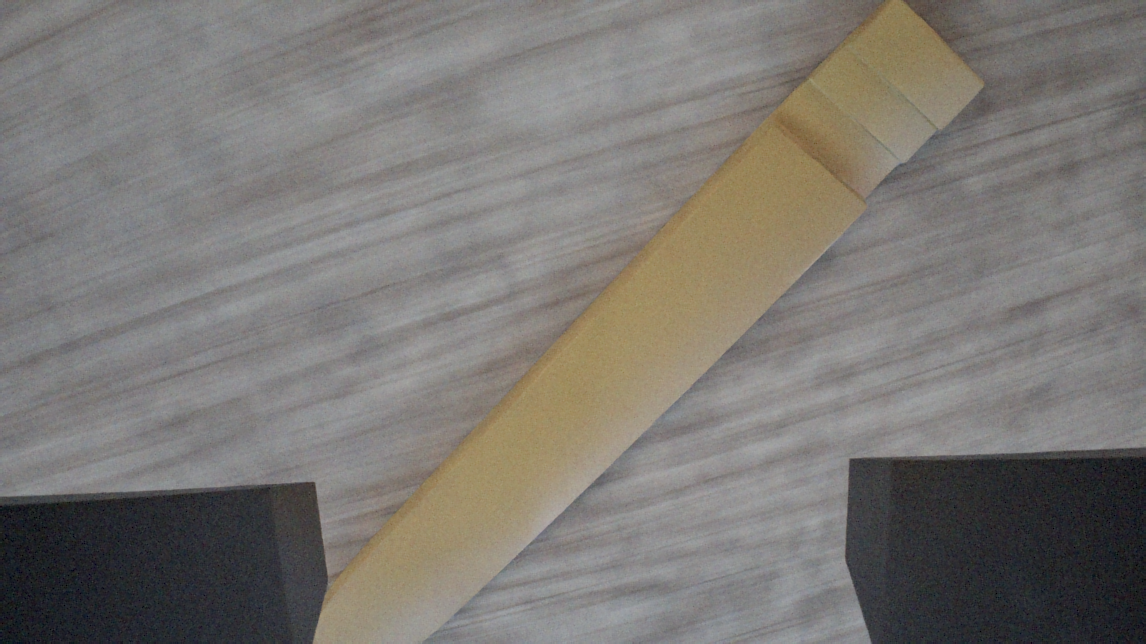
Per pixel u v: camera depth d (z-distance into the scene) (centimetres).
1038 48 12.2
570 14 11.8
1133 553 5.6
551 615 16.1
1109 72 12.4
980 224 13.4
